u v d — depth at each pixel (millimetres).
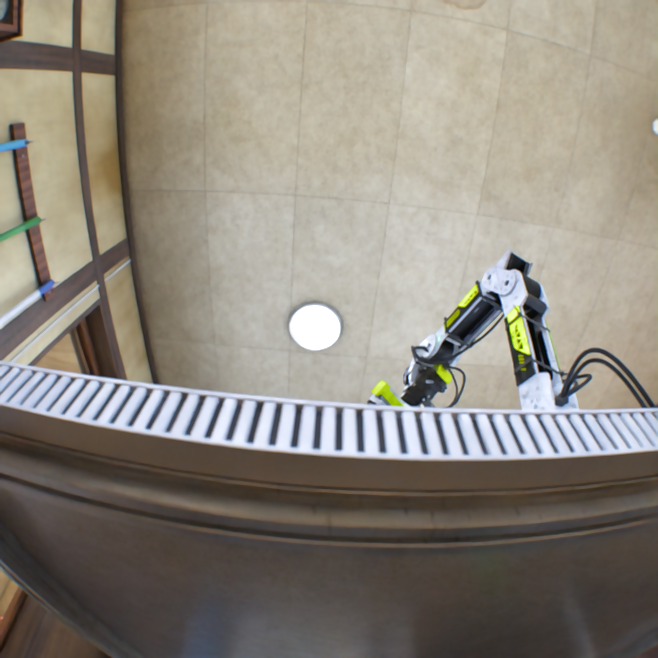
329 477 209
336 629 412
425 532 206
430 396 778
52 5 989
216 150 1786
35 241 1226
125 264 1994
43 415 201
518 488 226
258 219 1960
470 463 201
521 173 1765
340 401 2546
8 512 325
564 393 395
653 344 2232
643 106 1503
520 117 1627
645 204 1768
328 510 211
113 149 1699
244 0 1421
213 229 1994
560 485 213
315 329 2158
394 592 339
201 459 208
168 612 426
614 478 212
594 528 216
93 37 1302
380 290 2133
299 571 317
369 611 371
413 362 849
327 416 227
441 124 1680
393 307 2182
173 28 1481
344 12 1444
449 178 1809
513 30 1419
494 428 227
